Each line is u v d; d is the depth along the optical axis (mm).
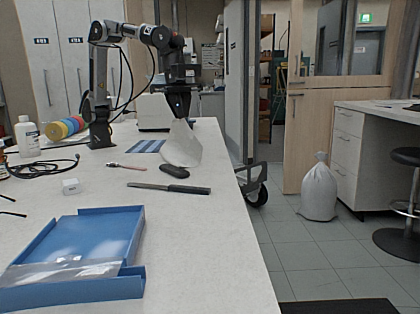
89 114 1008
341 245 2020
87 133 1277
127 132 1348
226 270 381
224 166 812
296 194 2882
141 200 603
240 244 438
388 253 1915
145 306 325
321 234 2163
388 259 1857
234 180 702
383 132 2129
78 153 993
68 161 900
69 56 2703
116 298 334
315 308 1471
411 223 1949
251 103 3639
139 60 3098
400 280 1673
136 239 427
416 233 2107
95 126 1035
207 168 798
